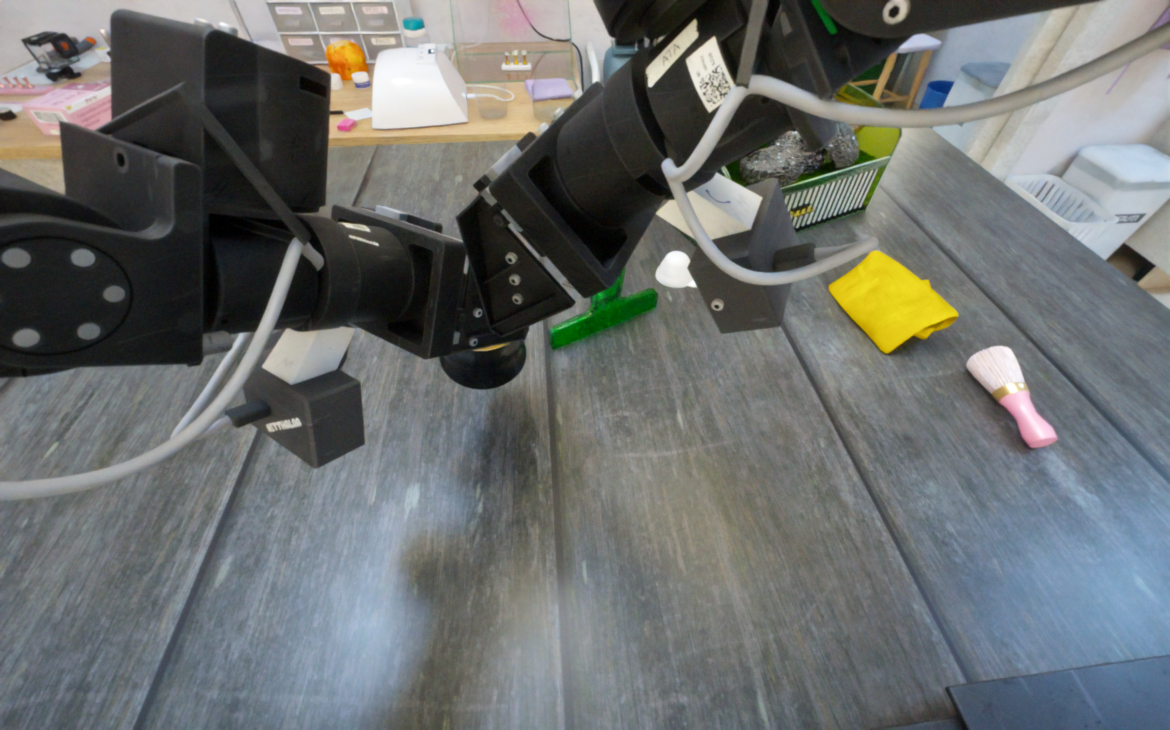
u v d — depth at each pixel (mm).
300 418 256
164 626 358
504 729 320
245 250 208
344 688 334
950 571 391
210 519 412
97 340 159
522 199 215
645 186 216
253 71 182
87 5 1235
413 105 964
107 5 1239
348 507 421
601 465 451
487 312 293
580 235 249
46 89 1089
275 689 333
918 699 334
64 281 147
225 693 331
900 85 2882
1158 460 461
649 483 439
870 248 205
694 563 393
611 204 227
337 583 379
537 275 257
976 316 592
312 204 219
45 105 915
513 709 327
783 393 510
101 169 176
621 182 215
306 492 430
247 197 194
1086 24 1477
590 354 543
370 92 1120
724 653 351
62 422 476
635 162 202
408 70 952
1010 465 456
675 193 203
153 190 167
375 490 432
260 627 358
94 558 390
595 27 1372
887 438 474
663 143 197
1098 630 363
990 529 414
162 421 478
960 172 834
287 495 428
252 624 360
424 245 275
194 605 368
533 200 213
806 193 666
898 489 438
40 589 374
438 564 390
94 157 176
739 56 169
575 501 427
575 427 478
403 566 389
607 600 373
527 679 339
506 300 285
